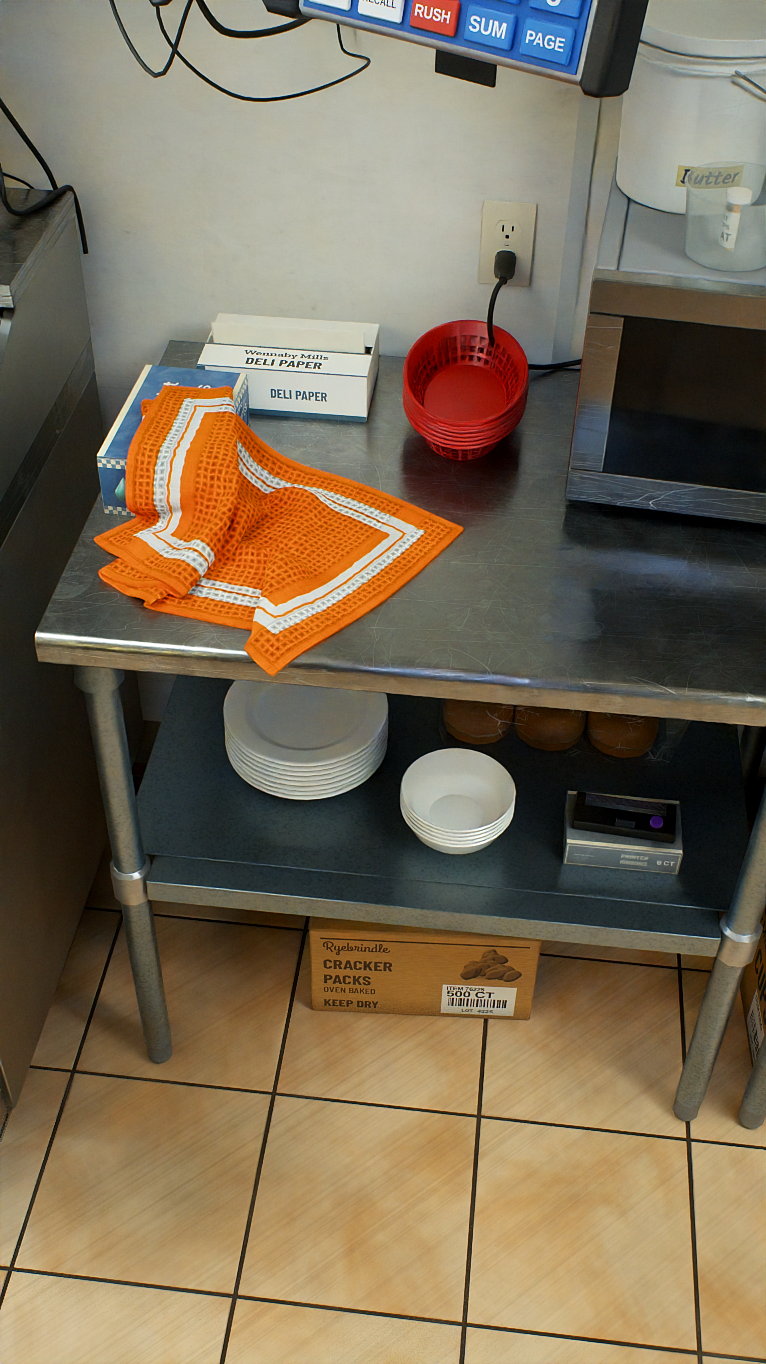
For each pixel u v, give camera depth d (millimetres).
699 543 1636
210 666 1493
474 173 1783
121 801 1713
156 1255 1897
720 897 1804
